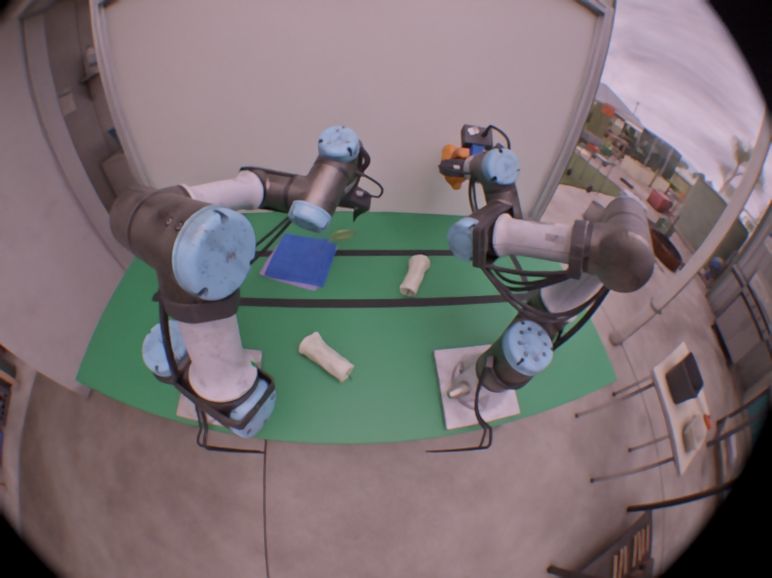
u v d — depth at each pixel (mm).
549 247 244
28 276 508
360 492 772
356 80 554
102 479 515
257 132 647
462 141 462
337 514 696
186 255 139
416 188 816
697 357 870
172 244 143
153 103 513
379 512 706
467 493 740
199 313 178
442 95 579
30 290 518
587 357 490
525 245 271
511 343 313
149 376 430
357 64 520
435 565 496
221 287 174
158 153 643
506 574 379
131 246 169
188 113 566
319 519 674
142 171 655
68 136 665
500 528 582
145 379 423
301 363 503
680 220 2634
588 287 277
